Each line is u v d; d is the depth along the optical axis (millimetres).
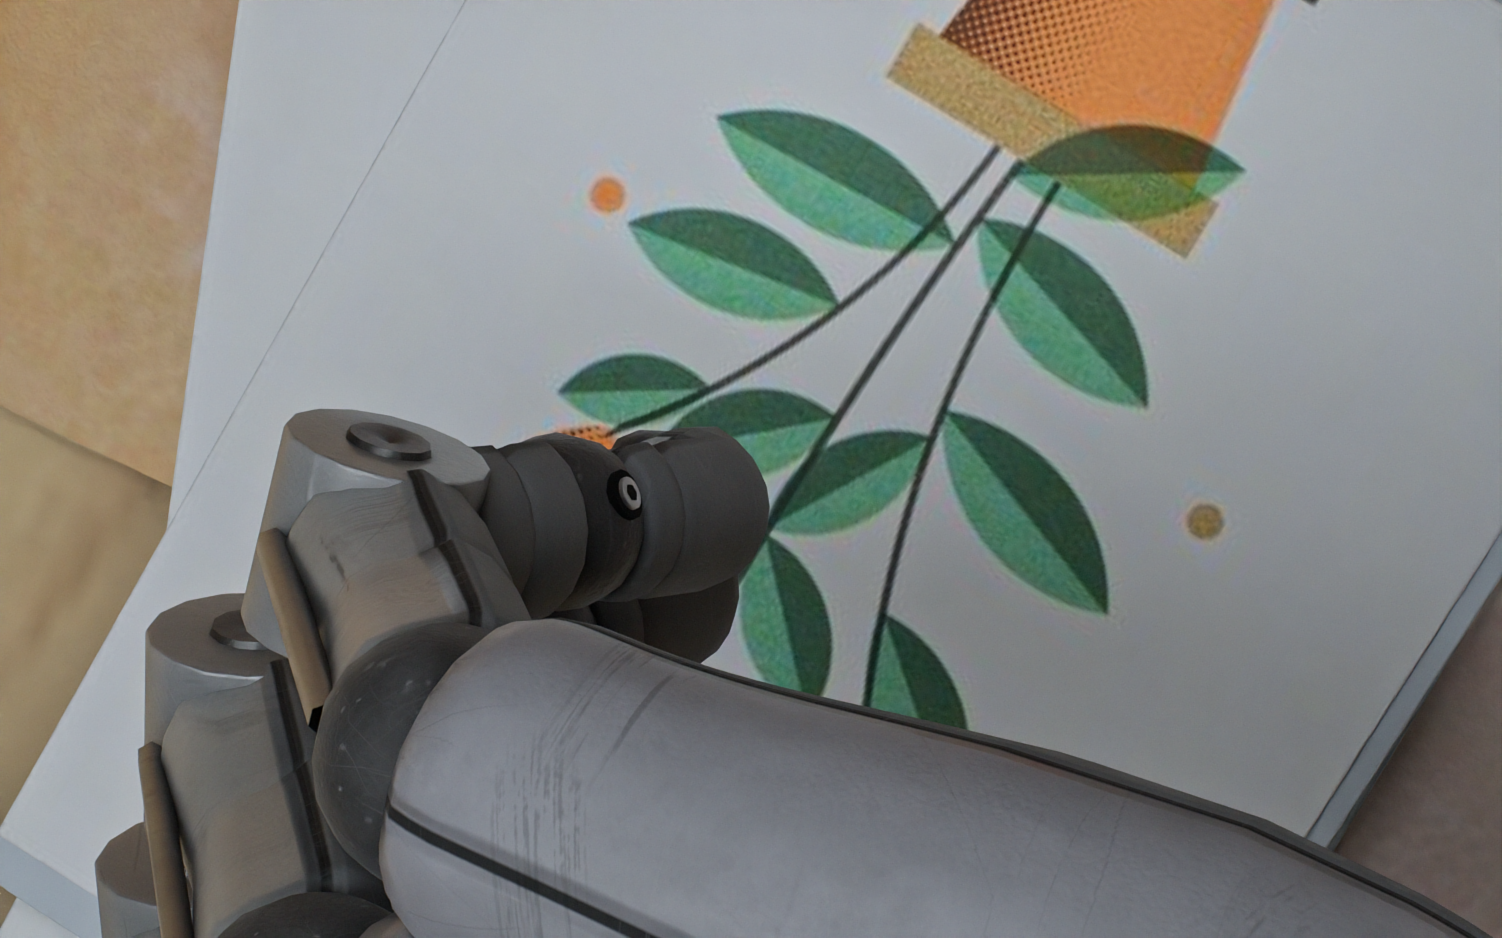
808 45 309
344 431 214
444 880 173
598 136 312
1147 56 304
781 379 313
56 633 343
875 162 309
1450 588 306
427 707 176
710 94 310
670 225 312
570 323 315
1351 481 306
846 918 163
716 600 256
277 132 320
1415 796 321
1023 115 307
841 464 313
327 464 208
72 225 335
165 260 334
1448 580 306
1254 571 309
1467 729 320
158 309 334
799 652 315
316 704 185
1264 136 304
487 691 174
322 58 318
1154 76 305
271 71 319
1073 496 310
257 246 321
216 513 322
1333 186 303
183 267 333
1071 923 160
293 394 319
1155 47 304
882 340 311
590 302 314
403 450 212
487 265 315
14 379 337
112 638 325
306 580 204
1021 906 161
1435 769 321
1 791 346
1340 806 311
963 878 162
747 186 311
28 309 336
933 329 310
